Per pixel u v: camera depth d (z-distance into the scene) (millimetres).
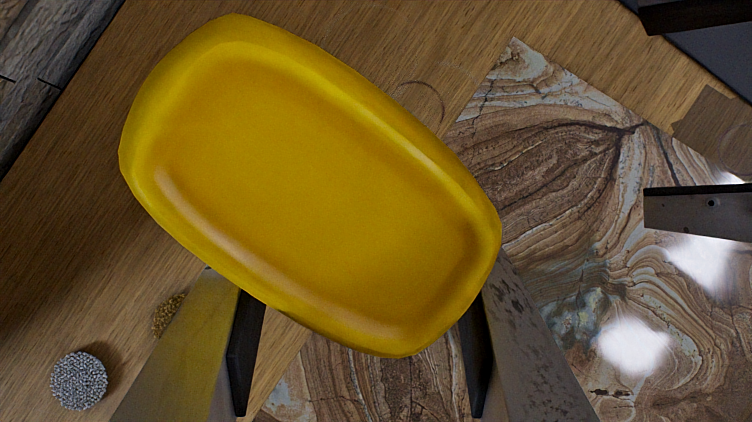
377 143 108
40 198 561
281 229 109
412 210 112
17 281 558
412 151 109
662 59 529
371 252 112
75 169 561
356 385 530
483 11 543
